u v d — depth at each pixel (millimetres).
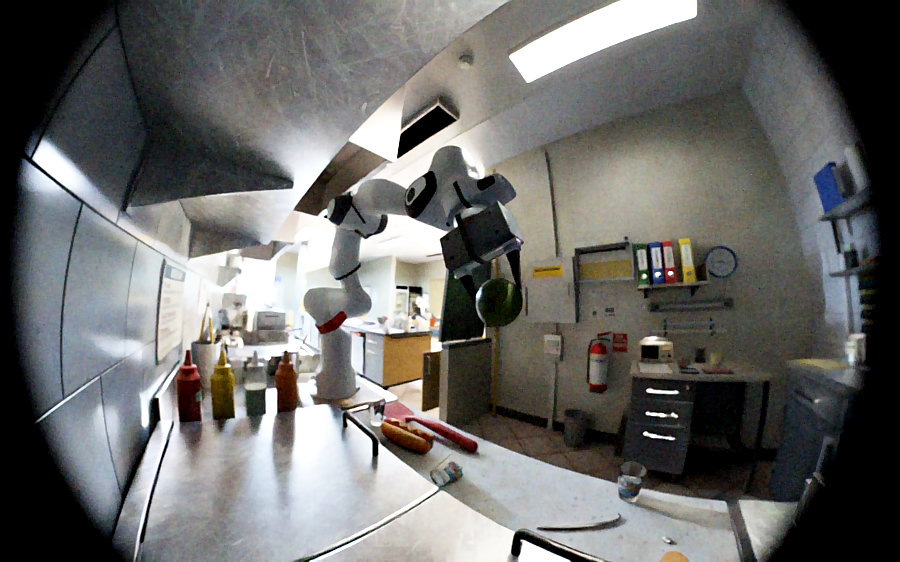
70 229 94
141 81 123
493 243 344
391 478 324
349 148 1805
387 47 163
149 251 298
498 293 315
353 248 803
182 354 599
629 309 1728
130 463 162
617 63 1326
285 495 242
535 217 2459
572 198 2195
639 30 902
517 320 2446
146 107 156
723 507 168
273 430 410
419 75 1552
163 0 67
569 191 2223
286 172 356
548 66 1326
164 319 402
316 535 188
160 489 158
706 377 956
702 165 1382
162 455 222
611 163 1945
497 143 2527
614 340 1770
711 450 918
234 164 313
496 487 350
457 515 249
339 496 266
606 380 1666
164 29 89
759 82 820
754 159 1071
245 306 2847
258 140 267
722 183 1271
